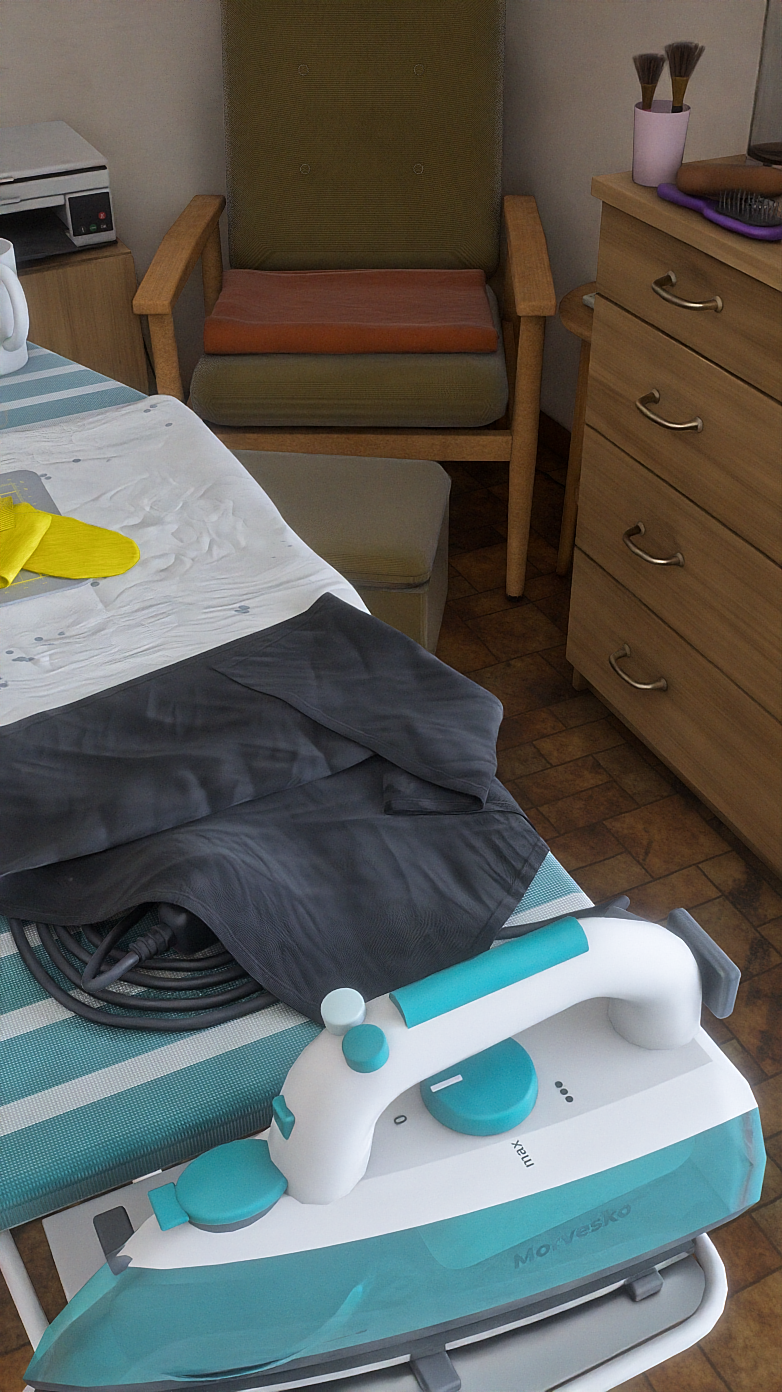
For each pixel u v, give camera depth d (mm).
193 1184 466
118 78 2689
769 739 1813
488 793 740
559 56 2598
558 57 2601
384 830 714
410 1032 454
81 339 2466
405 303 2489
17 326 1141
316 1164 461
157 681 820
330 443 2395
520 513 2436
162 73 2722
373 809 728
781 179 1691
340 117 2603
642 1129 498
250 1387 489
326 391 2313
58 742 778
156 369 2310
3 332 1167
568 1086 508
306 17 2543
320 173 2641
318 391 2314
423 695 796
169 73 2728
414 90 2581
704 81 2245
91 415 1123
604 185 1786
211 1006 624
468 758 749
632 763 2157
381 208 2661
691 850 1998
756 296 1592
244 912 636
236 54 2578
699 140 2299
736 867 1969
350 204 2660
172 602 894
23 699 811
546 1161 487
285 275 2618
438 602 2182
